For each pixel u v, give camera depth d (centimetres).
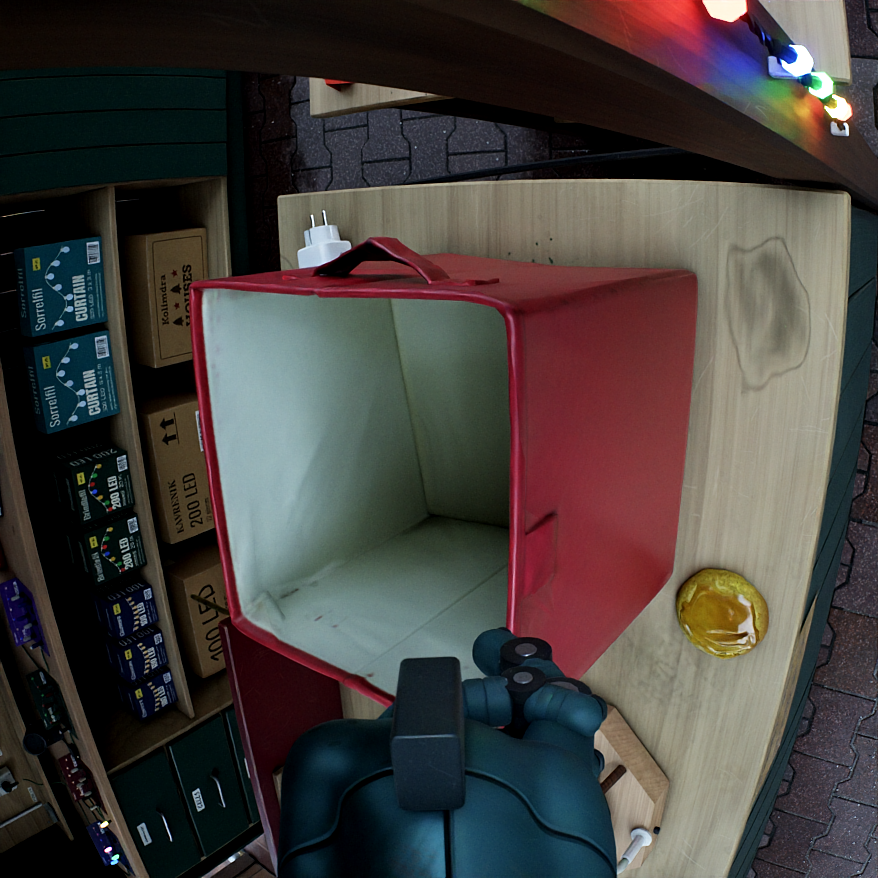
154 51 10.0
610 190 57.1
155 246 196.7
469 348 64.1
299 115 190.2
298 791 16.8
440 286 38.8
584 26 11.8
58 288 173.9
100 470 193.7
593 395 41.4
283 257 83.3
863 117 107.1
